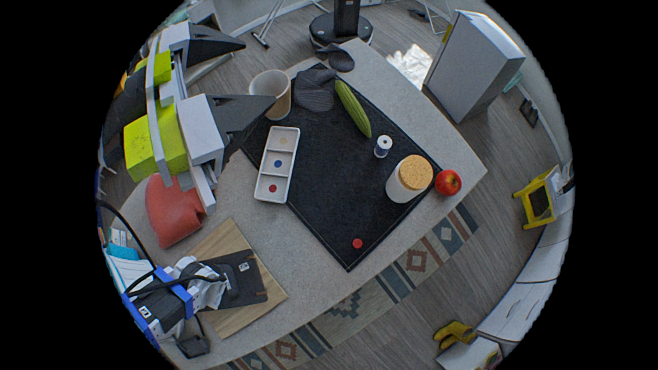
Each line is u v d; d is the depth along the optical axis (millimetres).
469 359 905
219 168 141
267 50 1836
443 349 1225
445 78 1466
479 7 1399
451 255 1402
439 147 600
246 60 1808
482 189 1522
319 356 1233
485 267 1376
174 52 134
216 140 118
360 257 524
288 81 517
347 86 640
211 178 126
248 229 541
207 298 345
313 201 555
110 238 472
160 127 110
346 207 553
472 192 1515
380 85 648
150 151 93
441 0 1848
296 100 613
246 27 1893
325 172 573
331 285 511
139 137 91
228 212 550
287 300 500
